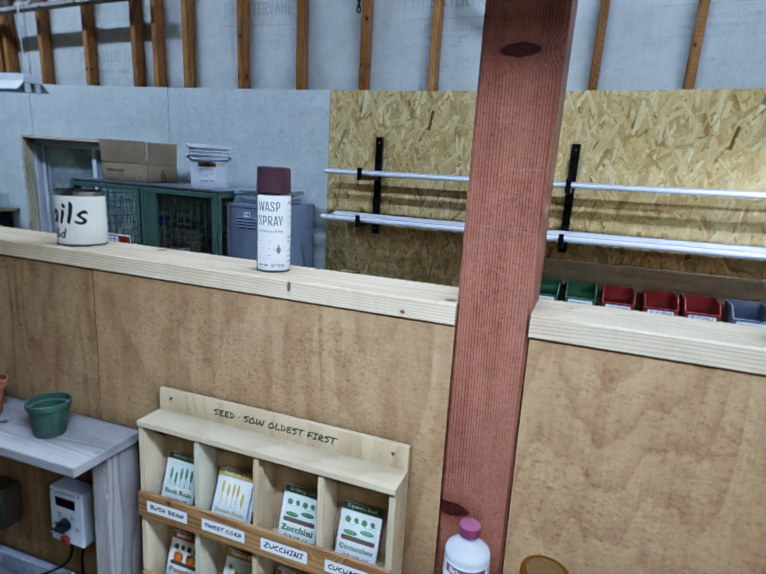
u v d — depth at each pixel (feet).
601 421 2.763
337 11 10.181
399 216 10.029
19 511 4.609
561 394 2.810
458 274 10.001
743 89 7.956
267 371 3.467
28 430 3.890
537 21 2.518
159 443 3.800
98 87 12.172
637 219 8.755
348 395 3.281
